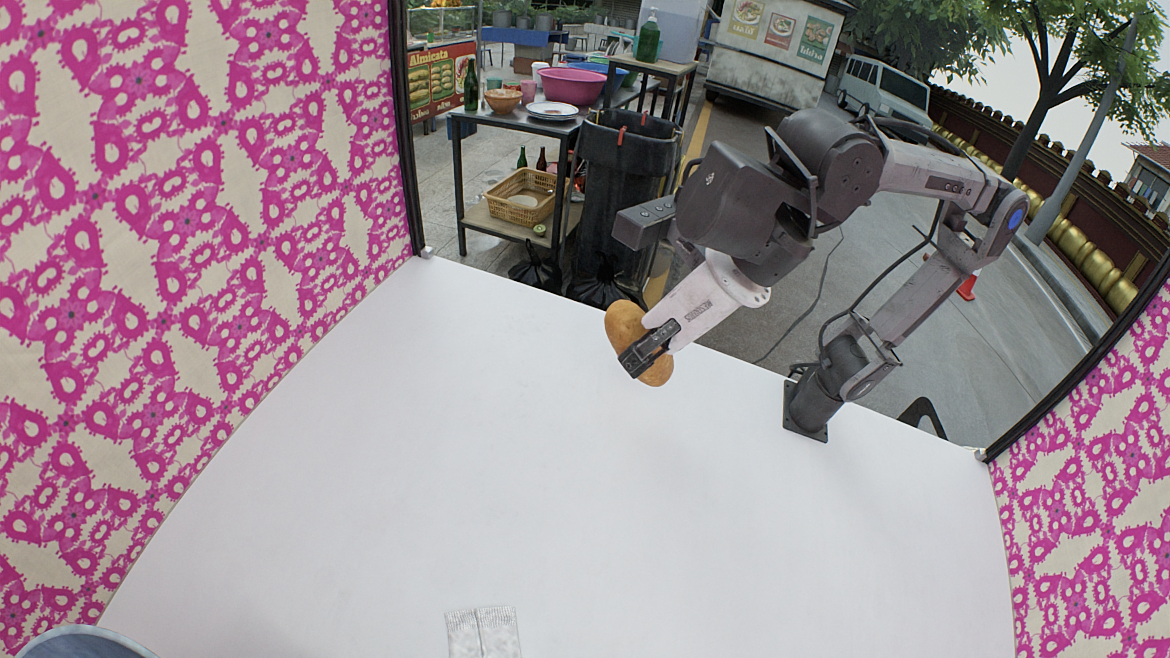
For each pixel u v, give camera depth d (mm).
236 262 378
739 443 530
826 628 358
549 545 414
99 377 233
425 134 3150
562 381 571
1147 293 215
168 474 335
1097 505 256
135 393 279
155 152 231
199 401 371
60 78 109
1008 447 486
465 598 362
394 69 482
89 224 189
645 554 417
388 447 467
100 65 139
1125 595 152
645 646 347
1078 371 346
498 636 332
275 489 400
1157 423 182
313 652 291
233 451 418
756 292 340
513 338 617
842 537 439
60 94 116
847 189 239
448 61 2922
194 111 253
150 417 303
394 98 515
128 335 260
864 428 568
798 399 550
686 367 616
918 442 557
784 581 399
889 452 538
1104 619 168
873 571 405
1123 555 181
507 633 333
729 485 485
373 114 496
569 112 1438
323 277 533
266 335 459
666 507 458
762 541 434
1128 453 224
